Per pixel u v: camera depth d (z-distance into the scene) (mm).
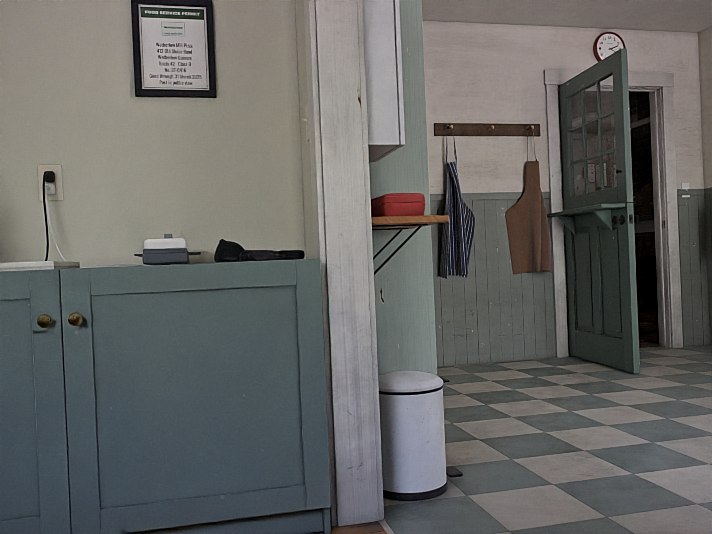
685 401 3378
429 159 4774
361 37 1990
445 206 4676
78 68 2177
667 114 5204
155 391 1792
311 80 1967
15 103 2133
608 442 2709
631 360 4172
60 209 2163
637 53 5167
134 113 2217
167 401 1799
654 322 6850
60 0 2165
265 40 2317
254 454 1852
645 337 5928
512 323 4917
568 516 1964
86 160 2182
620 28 5112
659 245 5280
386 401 2162
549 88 4972
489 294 4876
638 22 4995
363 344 1981
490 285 4878
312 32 1956
